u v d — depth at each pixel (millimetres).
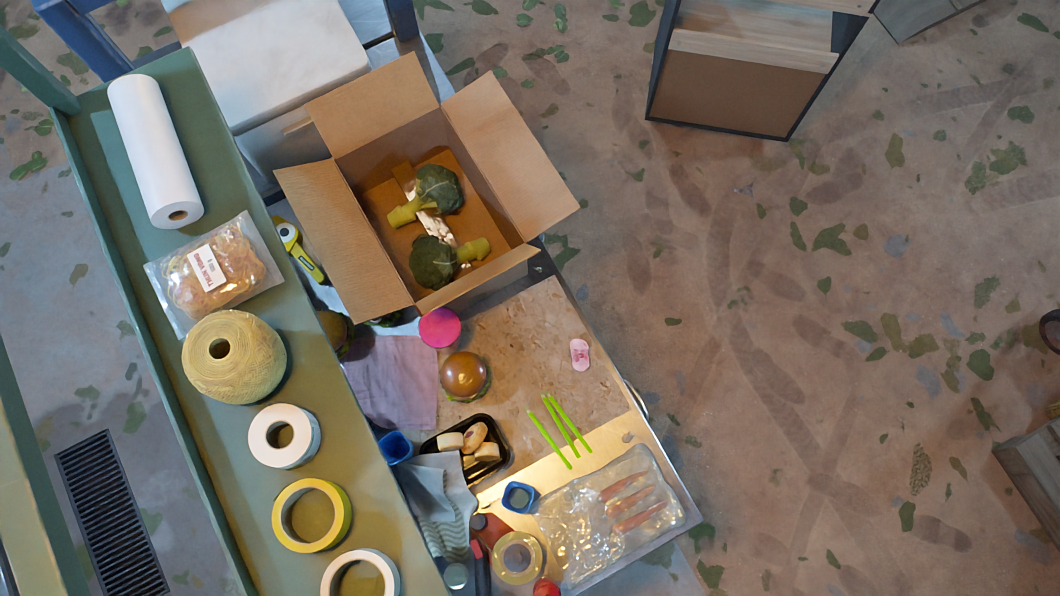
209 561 2407
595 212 2765
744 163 2832
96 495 2466
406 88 1681
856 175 2823
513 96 2904
